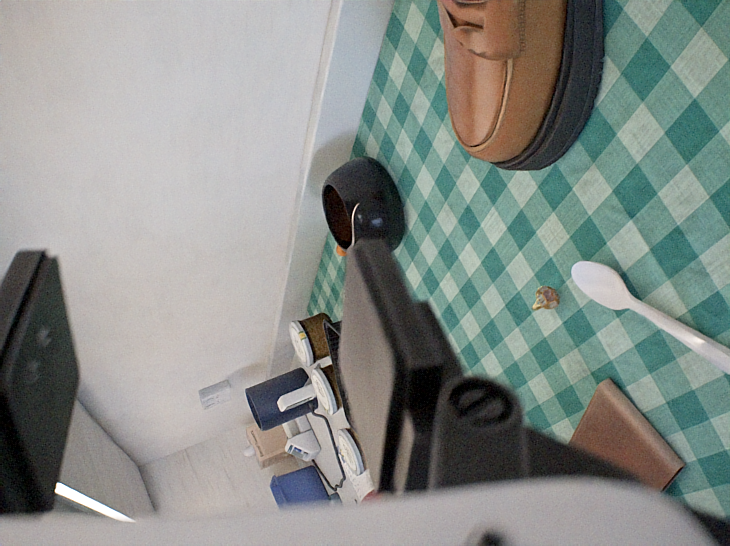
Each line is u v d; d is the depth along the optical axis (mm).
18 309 93
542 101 396
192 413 1653
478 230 591
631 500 56
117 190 682
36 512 93
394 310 101
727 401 373
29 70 480
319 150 766
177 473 1958
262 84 641
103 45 498
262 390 1418
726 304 354
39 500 92
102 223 723
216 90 617
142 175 681
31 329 94
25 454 87
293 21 580
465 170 577
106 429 1441
